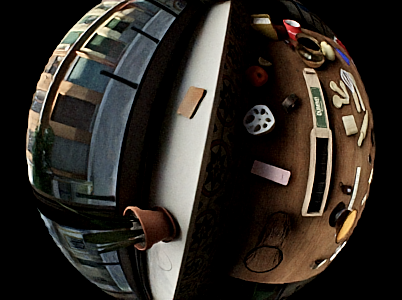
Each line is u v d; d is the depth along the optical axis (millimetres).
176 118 341
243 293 422
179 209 286
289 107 325
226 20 318
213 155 373
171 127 345
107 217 183
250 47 450
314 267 106
